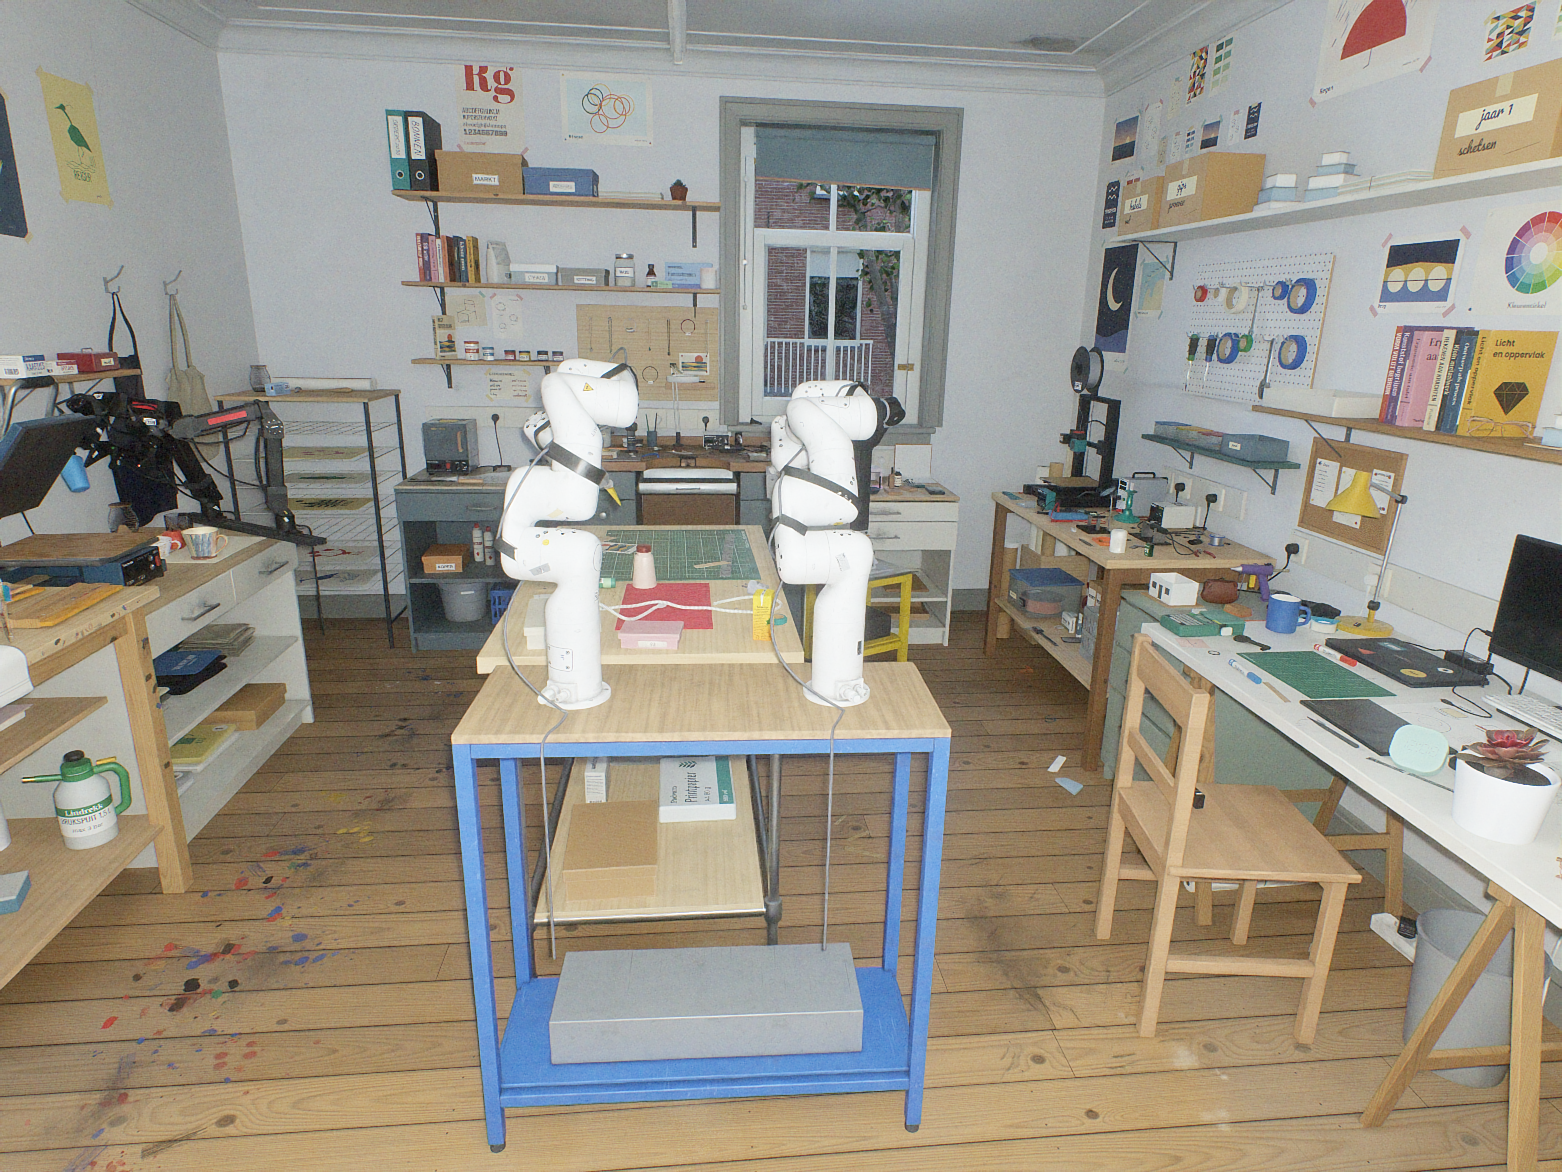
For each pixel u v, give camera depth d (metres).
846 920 2.499
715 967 1.939
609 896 2.190
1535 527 2.239
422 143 3.995
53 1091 1.901
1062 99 4.496
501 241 4.408
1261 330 3.267
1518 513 2.284
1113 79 4.371
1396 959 2.396
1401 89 2.646
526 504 1.598
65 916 2.101
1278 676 2.272
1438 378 2.271
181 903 2.505
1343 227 2.885
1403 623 2.657
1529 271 2.246
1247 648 2.474
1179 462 3.866
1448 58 2.482
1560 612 2.013
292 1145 1.792
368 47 4.101
